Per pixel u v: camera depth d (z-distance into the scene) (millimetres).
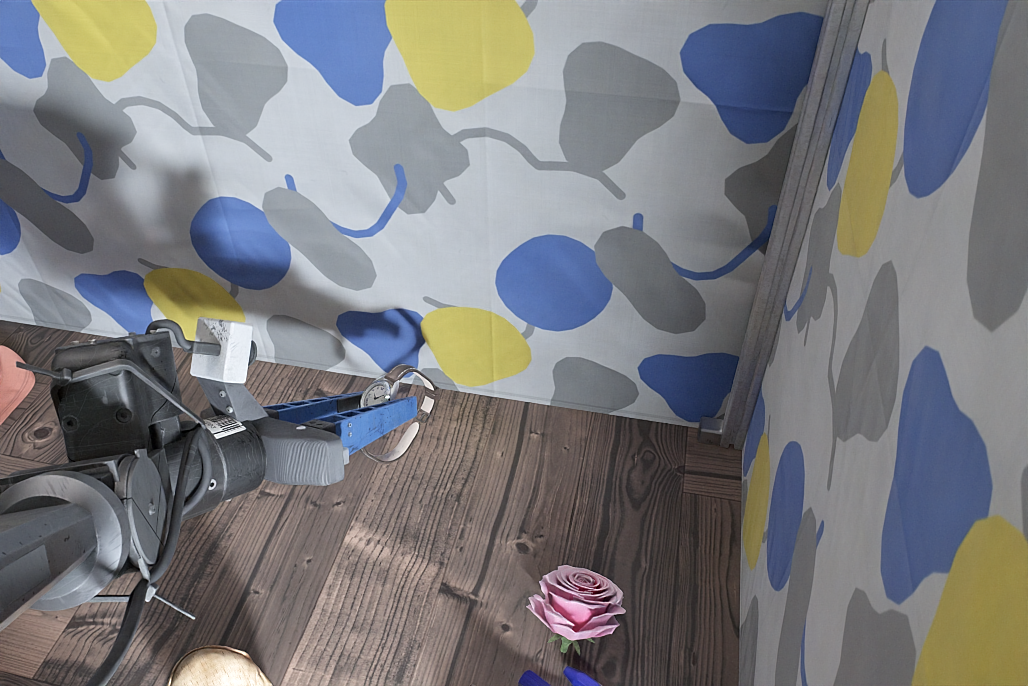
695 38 487
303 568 611
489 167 581
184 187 656
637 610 584
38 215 715
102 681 247
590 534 633
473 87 541
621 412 724
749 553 579
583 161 561
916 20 338
